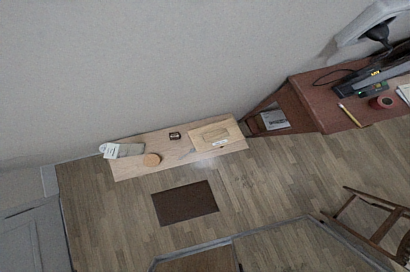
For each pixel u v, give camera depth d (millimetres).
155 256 962
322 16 187
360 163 1079
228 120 586
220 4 135
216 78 295
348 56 357
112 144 472
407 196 1029
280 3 151
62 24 118
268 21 172
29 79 170
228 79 315
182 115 545
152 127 630
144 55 178
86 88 217
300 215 1008
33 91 193
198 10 136
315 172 1068
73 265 955
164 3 122
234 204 1026
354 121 331
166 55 188
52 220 952
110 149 469
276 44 225
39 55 142
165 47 173
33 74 164
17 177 877
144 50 169
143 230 996
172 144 664
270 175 1066
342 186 1046
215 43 188
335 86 341
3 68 146
